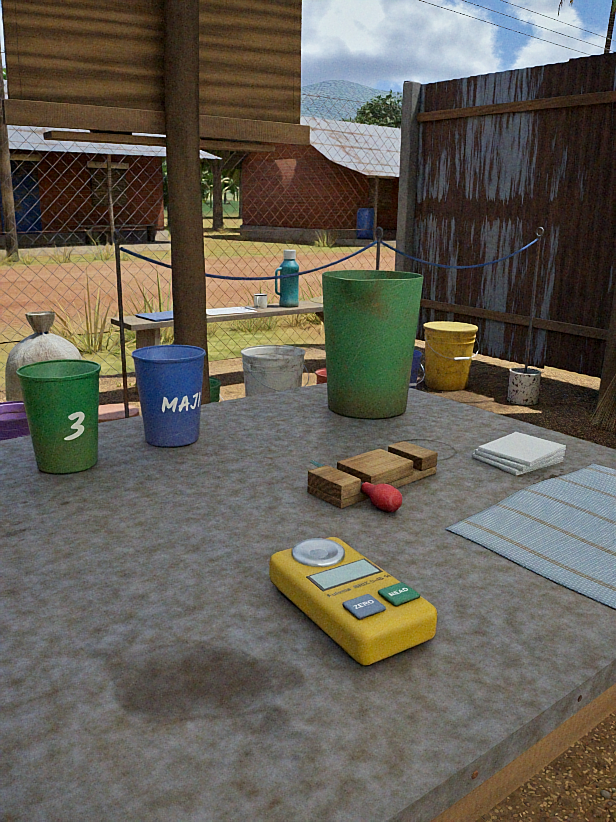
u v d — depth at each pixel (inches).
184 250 75.55
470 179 185.32
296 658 15.43
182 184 73.45
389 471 24.40
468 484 25.37
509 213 177.39
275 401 35.64
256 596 17.88
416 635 15.49
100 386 159.47
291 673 14.92
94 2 67.50
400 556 20.06
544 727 14.05
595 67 151.97
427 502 23.77
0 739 12.78
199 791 11.78
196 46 70.41
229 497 23.91
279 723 13.44
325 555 17.95
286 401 35.67
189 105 71.27
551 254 169.17
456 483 25.44
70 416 24.84
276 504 23.42
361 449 28.85
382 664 15.27
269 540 20.90
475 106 178.18
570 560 19.84
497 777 16.37
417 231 204.28
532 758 17.32
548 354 174.87
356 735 13.15
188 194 73.82
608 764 52.17
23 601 17.38
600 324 162.06
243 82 79.57
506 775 16.65
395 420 32.82
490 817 47.50
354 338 31.63
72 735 12.97
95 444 26.26
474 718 13.63
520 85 168.23
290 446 29.06
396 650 15.27
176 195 73.77
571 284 166.43
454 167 189.19
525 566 19.46
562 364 172.22
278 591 18.13
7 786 11.72
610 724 56.43
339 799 11.67
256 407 34.54
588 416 142.63
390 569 19.33
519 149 171.19
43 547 20.16
